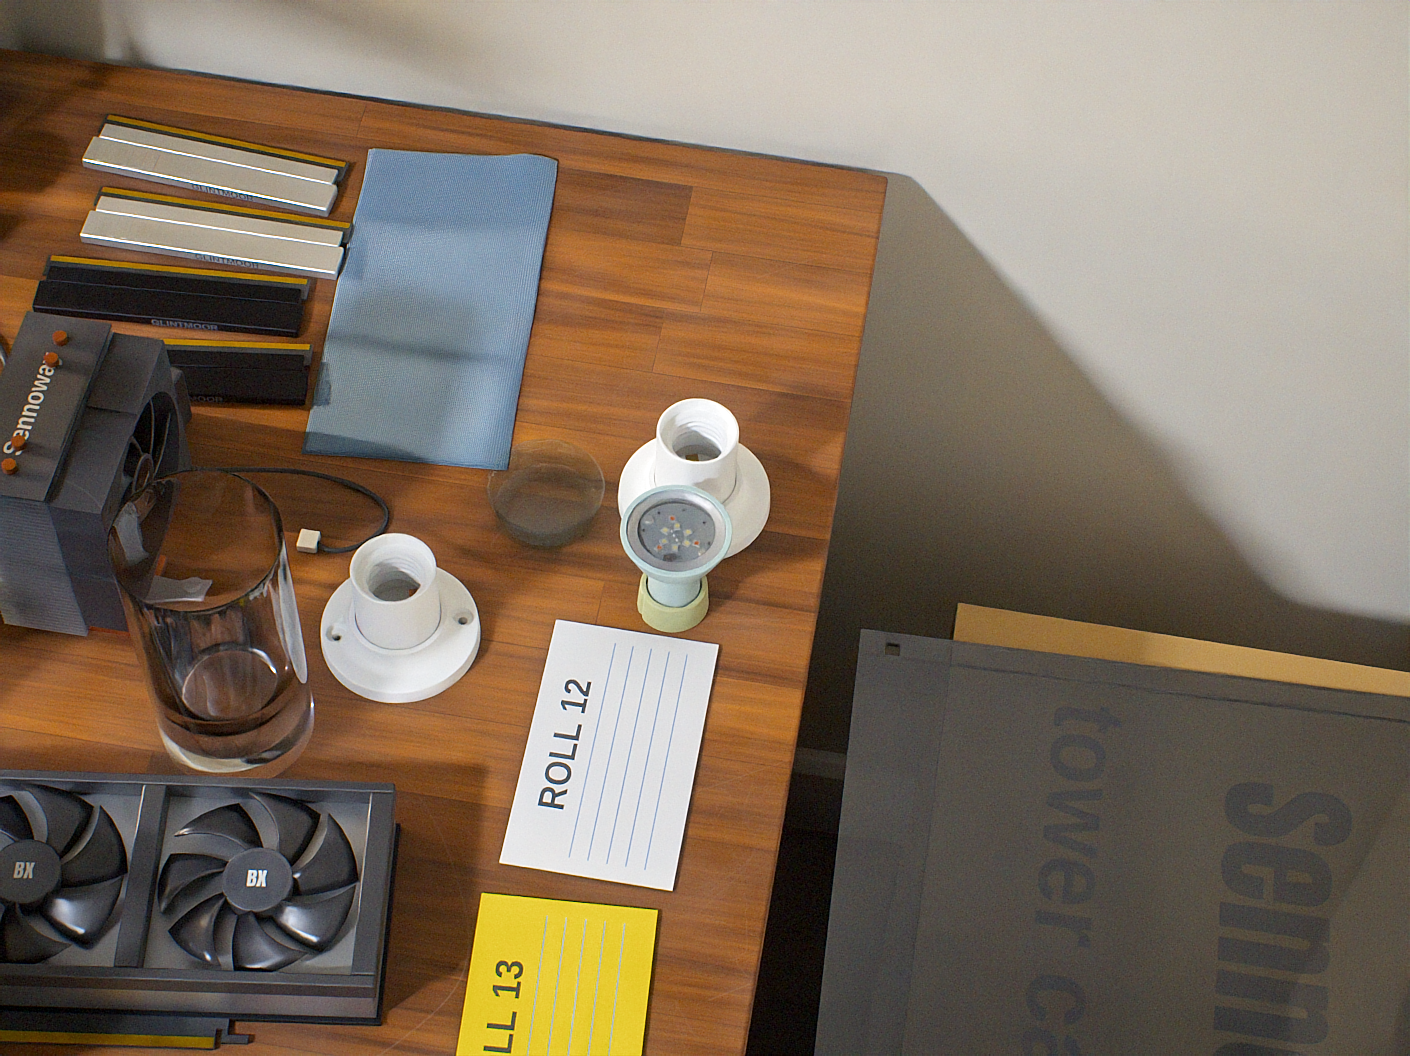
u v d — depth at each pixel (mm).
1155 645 1456
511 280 1291
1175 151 1319
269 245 1292
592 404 1251
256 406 1243
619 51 1324
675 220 1321
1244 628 1668
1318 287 1387
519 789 1126
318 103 1358
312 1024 1062
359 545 1195
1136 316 1430
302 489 1216
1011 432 1536
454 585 1177
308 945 1048
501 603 1183
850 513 1632
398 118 1354
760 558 1203
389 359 1260
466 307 1280
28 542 1059
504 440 1234
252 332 1266
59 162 1327
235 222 1300
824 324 1285
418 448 1229
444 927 1089
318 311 1278
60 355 1072
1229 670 1448
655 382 1260
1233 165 1320
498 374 1255
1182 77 1275
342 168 1327
